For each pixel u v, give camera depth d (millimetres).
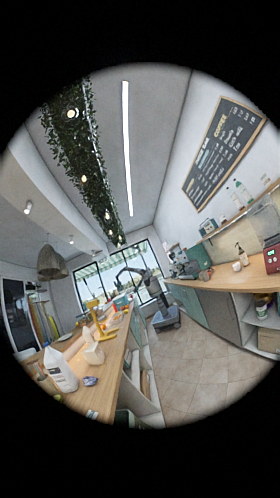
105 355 407
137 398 208
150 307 2631
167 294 2806
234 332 500
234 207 736
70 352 376
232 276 654
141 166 1314
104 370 266
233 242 879
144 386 402
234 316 514
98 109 362
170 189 1731
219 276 849
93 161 555
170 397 282
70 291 2442
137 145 959
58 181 808
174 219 2039
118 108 433
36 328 1028
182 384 398
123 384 261
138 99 385
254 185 434
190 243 1787
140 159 1188
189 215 1529
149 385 451
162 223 2714
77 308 2306
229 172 602
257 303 373
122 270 2162
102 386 155
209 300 851
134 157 1120
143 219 2957
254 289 328
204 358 605
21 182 270
